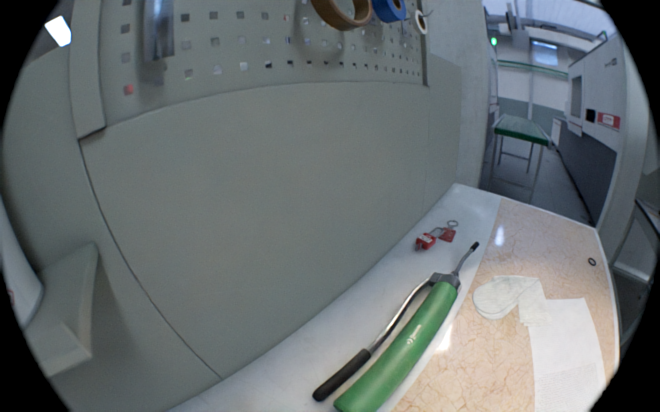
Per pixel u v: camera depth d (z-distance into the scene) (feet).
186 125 0.579
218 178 0.706
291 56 0.777
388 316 1.275
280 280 1.035
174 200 0.611
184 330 0.709
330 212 1.163
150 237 0.571
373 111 1.197
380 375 0.799
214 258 0.762
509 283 1.242
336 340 1.160
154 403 0.588
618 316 1.289
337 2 0.825
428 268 1.601
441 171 2.342
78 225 0.377
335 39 0.894
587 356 0.487
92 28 0.236
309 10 0.749
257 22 0.631
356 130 1.138
